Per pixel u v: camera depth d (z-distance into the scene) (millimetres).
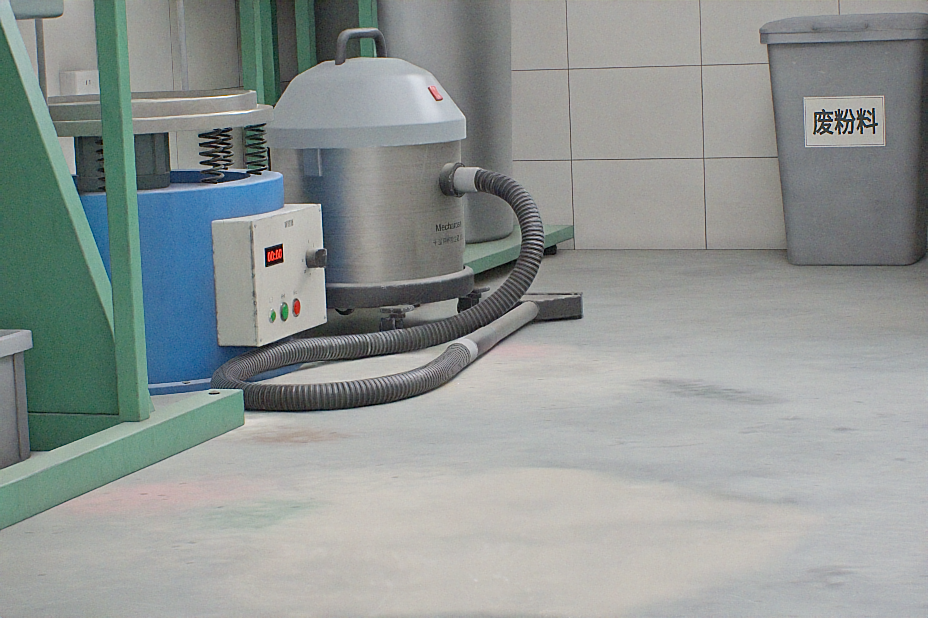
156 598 2282
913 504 2558
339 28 4794
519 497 2673
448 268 3999
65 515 2674
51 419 3056
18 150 3023
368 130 3880
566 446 2962
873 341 3721
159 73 4520
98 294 3014
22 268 3045
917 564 2296
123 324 2955
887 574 2262
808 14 4960
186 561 2429
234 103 3582
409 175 3920
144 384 2978
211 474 2875
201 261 3505
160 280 3480
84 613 2236
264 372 3581
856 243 4699
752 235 5067
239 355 3523
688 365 3558
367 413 3255
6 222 3044
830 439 2939
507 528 2521
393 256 3927
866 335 3787
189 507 2690
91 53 4268
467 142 4806
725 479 2726
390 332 3778
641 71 5100
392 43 4745
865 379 3370
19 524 2636
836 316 4015
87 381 3036
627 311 4181
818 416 3098
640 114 5114
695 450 2904
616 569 2323
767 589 2224
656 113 5101
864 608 2143
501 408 3252
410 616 2178
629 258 5003
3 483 2618
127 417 2972
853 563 2310
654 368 3542
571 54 5148
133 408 2967
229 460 2958
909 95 4606
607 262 4945
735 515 2539
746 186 5056
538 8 5159
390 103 3907
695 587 2242
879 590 2204
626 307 4234
